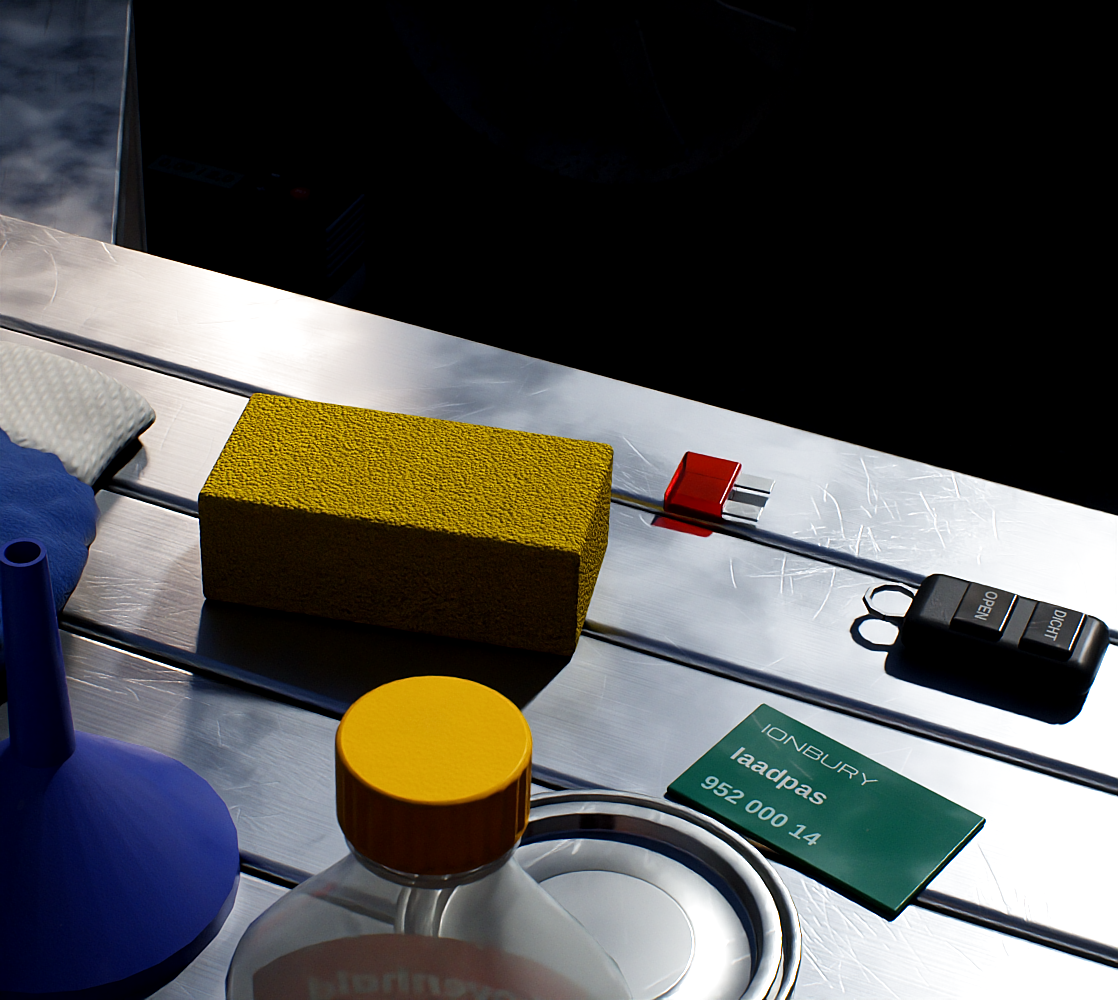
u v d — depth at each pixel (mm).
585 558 853
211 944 751
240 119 2681
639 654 867
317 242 2202
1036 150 2203
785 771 818
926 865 786
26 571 695
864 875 781
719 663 866
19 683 716
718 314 2408
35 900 725
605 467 877
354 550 854
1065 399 2316
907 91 2204
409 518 848
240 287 1045
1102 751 835
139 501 926
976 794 816
